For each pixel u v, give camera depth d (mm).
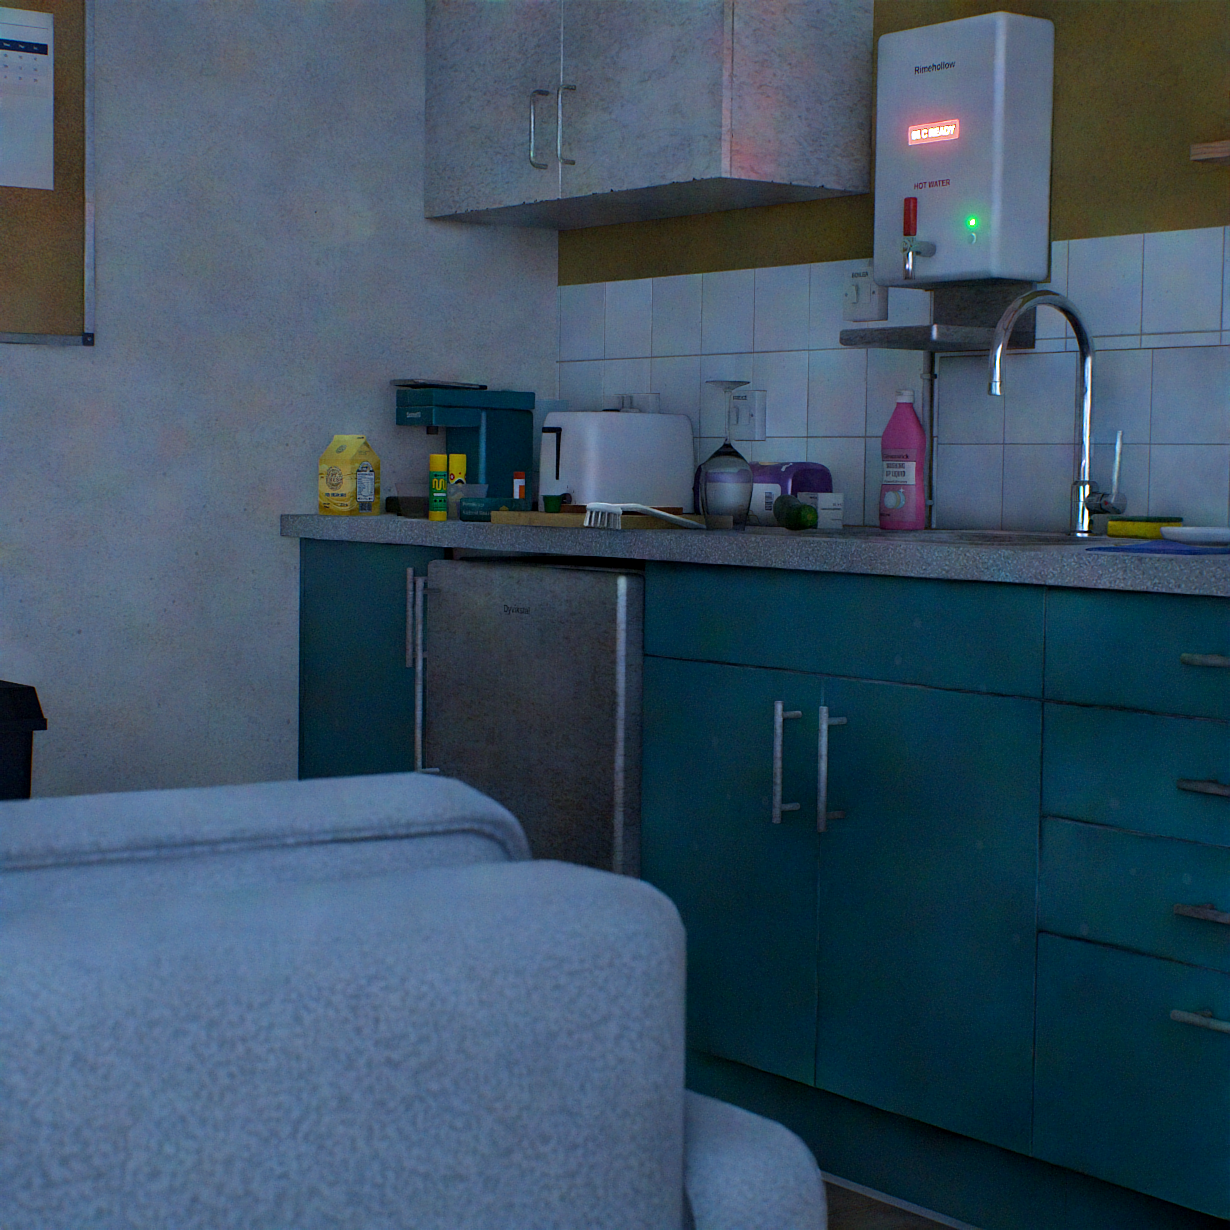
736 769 3479
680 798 3586
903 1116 3311
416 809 1465
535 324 4779
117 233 4243
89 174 4185
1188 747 2813
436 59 4549
